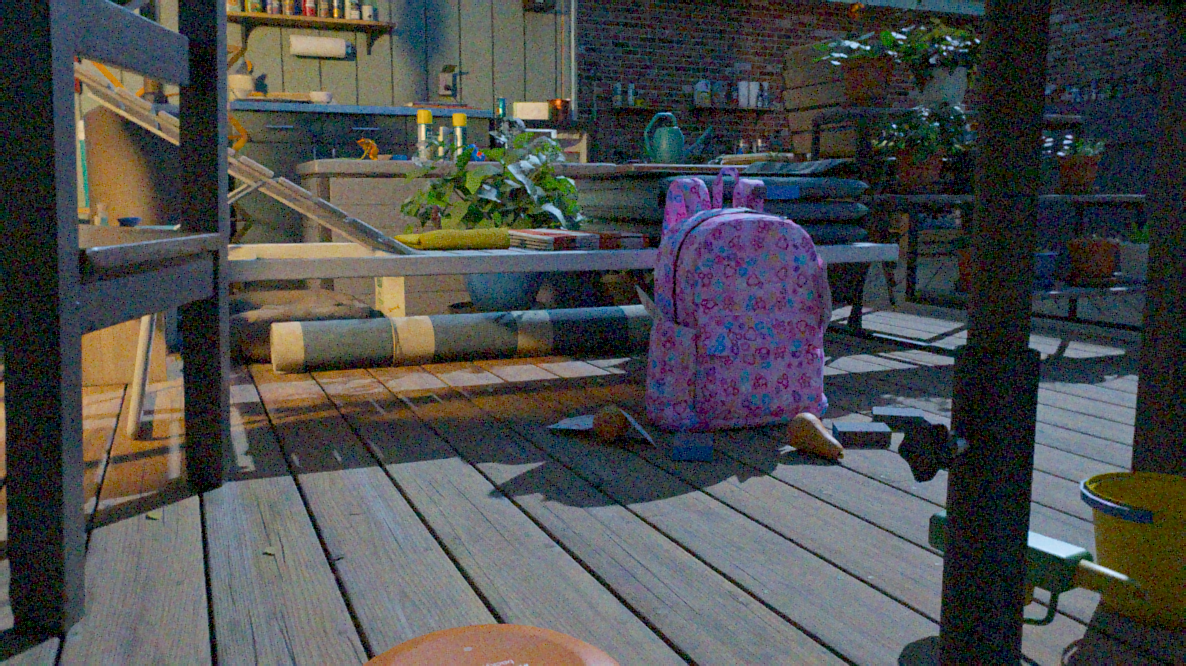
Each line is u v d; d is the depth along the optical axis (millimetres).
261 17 5130
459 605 1108
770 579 1183
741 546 1294
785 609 1097
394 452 1768
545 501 1483
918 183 2815
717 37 10717
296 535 1336
